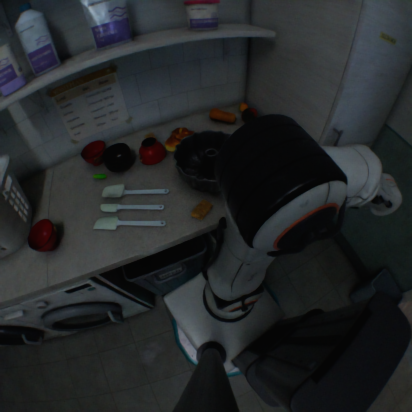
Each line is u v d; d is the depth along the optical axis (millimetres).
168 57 738
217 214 649
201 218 633
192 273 1135
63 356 1044
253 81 921
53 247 583
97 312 787
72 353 1067
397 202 338
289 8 502
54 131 745
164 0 544
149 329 1212
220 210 658
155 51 696
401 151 766
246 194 144
